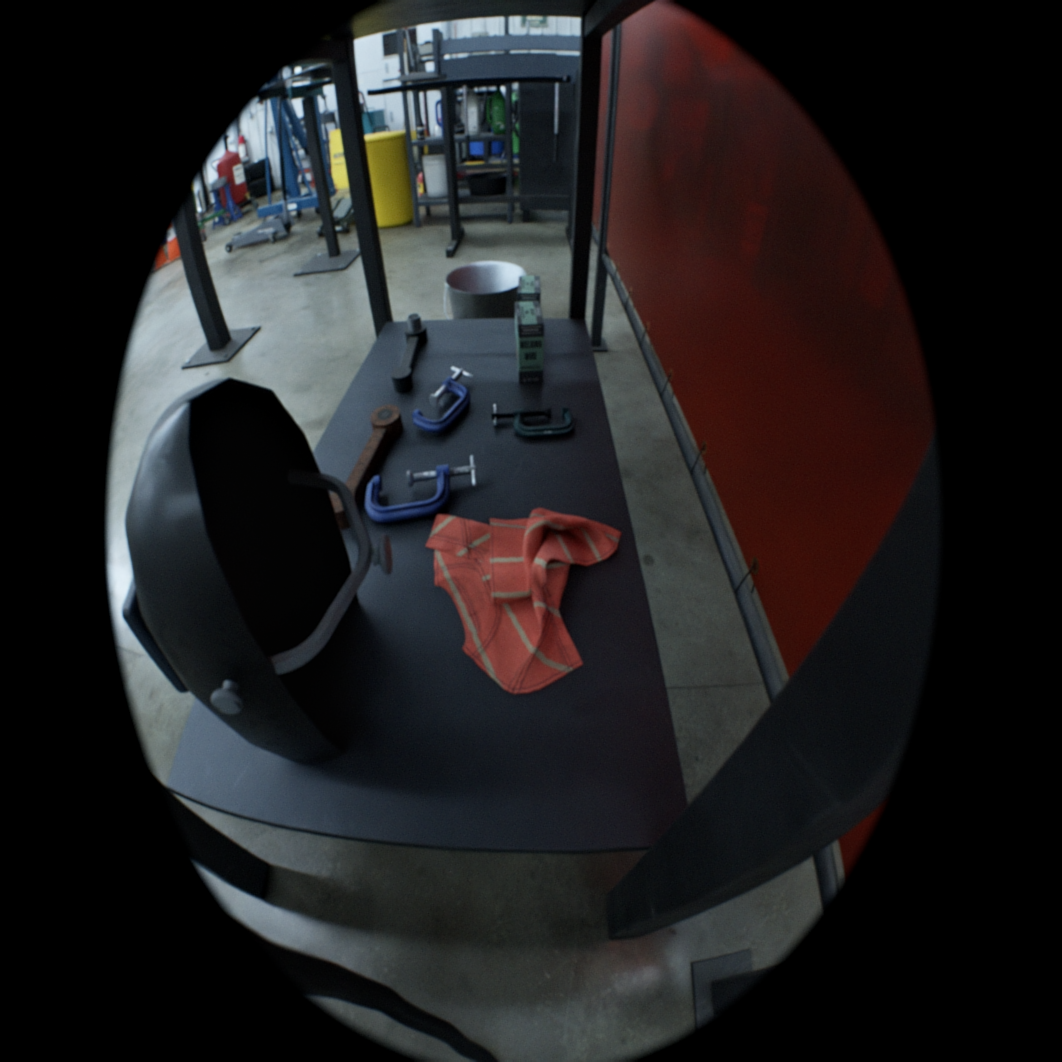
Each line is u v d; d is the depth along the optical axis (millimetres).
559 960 487
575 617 505
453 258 2459
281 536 448
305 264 2536
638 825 361
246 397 330
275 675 276
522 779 389
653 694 442
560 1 623
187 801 579
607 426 771
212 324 1651
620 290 1145
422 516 610
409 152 2753
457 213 2598
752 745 186
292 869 542
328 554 484
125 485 1130
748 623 458
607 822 363
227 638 244
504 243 2669
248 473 389
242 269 2691
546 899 534
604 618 504
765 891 518
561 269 2284
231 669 258
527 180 2879
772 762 168
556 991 464
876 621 112
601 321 1554
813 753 140
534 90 2530
